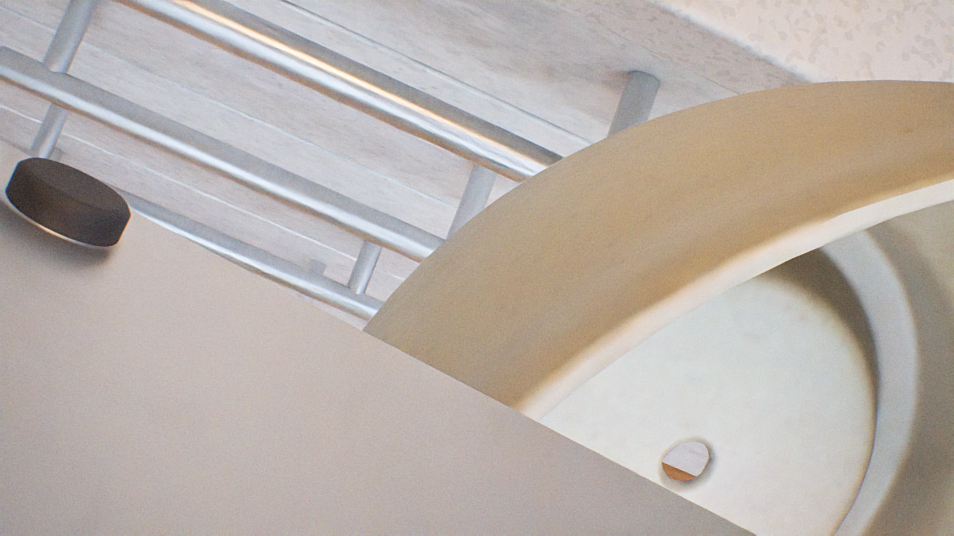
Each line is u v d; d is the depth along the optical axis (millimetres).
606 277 140
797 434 250
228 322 75
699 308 237
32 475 50
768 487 252
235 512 55
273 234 876
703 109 175
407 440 72
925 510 264
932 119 152
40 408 55
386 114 431
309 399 70
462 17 465
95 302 68
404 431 73
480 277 159
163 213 732
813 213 132
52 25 631
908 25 361
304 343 78
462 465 73
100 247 75
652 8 348
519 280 152
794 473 252
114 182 900
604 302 135
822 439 251
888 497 272
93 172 894
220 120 680
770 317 240
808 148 150
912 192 131
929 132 149
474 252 167
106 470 53
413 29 489
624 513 78
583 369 130
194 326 72
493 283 155
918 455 267
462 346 150
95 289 69
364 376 78
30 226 73
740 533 85
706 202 146
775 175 146
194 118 693
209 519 54
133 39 609
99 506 50
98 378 60
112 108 559
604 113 499
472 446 76
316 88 429
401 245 586
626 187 157
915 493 267
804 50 352
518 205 171
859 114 156
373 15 490
